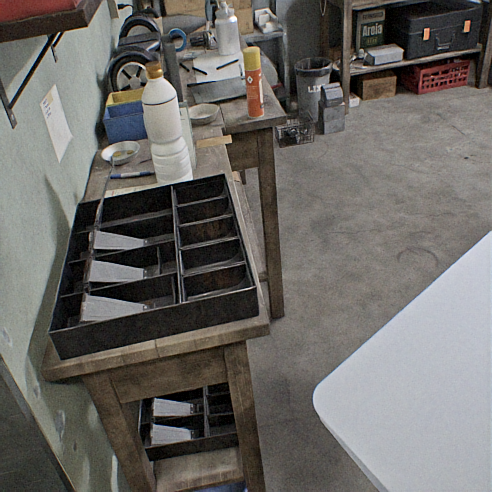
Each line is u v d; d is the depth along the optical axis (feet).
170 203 3.319
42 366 2.359
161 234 3.102
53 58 3.513
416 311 1.638
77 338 2.304
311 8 11.481
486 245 1.854
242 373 2.750
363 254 6.962
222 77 5.695
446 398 1.404
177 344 2.375
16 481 2.431
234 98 5.112
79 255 3.024
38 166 2.843
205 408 3.734
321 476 4.508
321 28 11.442
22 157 2.614
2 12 1.998
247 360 2.696
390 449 1.304
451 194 7.855
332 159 9.338
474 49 10.713
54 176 3.113
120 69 4.993
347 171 8.897
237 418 2.973
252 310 2.394
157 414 3.701
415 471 1.260
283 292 6.560
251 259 2.801
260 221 7.991
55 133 3.274
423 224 7.328
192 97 5.315
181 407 3.805
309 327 5.994
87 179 3.959
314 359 5.593
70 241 2.877
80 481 2.729
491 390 1.417
